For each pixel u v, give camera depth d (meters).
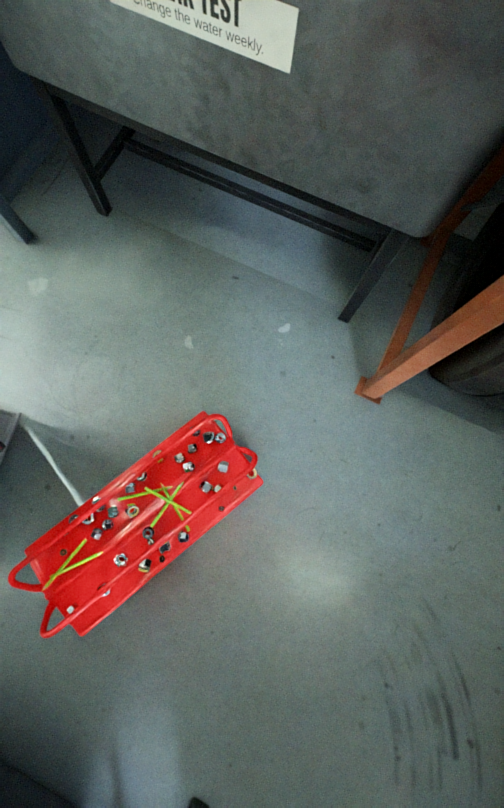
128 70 0.633
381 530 0.934
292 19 0.463
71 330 1.050
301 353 1.044
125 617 0.879
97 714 0.833
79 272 1.094
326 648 0.870
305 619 0.883
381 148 0.555
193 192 1.167
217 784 0.806
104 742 0.821
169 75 0.606
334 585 0.902
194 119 0.659
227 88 0.580
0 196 0.965
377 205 0.647
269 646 0.869
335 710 0.841
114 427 0.986
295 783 0.808
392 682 0.856
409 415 1.006
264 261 1.112
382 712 0.841
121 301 1.074
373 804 0.802
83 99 0.757
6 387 1.008
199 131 0.677
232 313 1.070
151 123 0.711
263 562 0.912
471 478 0.968
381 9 0.419
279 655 0.865
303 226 1.143
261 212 1.153
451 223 1.029
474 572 0.914
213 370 1.028
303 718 0.836
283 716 0.836
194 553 0.915
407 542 0.928
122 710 0.835
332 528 0.934
